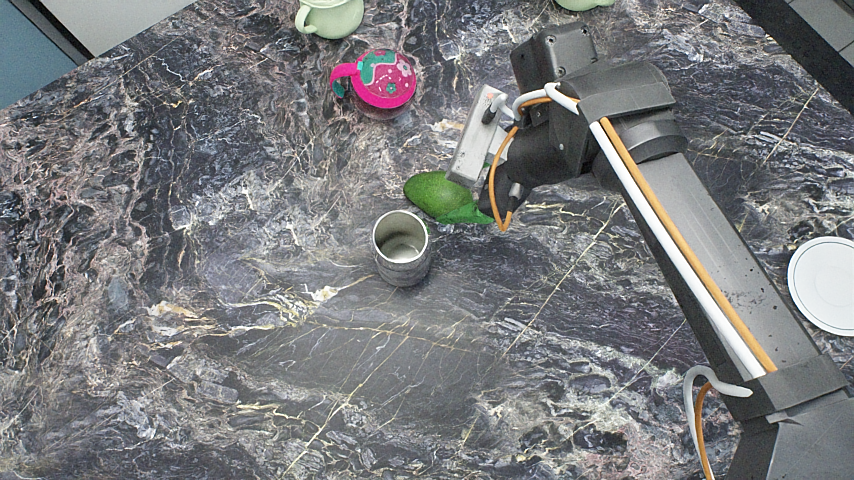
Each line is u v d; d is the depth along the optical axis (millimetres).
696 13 748
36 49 928
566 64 387
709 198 302
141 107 720
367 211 676
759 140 695
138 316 644
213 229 672
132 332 639
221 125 711
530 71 416
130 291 652
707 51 732
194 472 596
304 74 730
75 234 673
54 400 619
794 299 627
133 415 613
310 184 687
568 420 606
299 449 601
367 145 701
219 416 612
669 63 727
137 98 724
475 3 757
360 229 670
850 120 701
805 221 665
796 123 701
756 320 266
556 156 415
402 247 655
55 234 673
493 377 620
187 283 654
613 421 605
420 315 640
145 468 598
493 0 758
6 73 932
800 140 694
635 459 594
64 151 704
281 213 677
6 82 946
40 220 679
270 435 606
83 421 612
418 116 711
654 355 624
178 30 752
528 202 676
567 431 603
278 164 695
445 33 745
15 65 929
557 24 746
